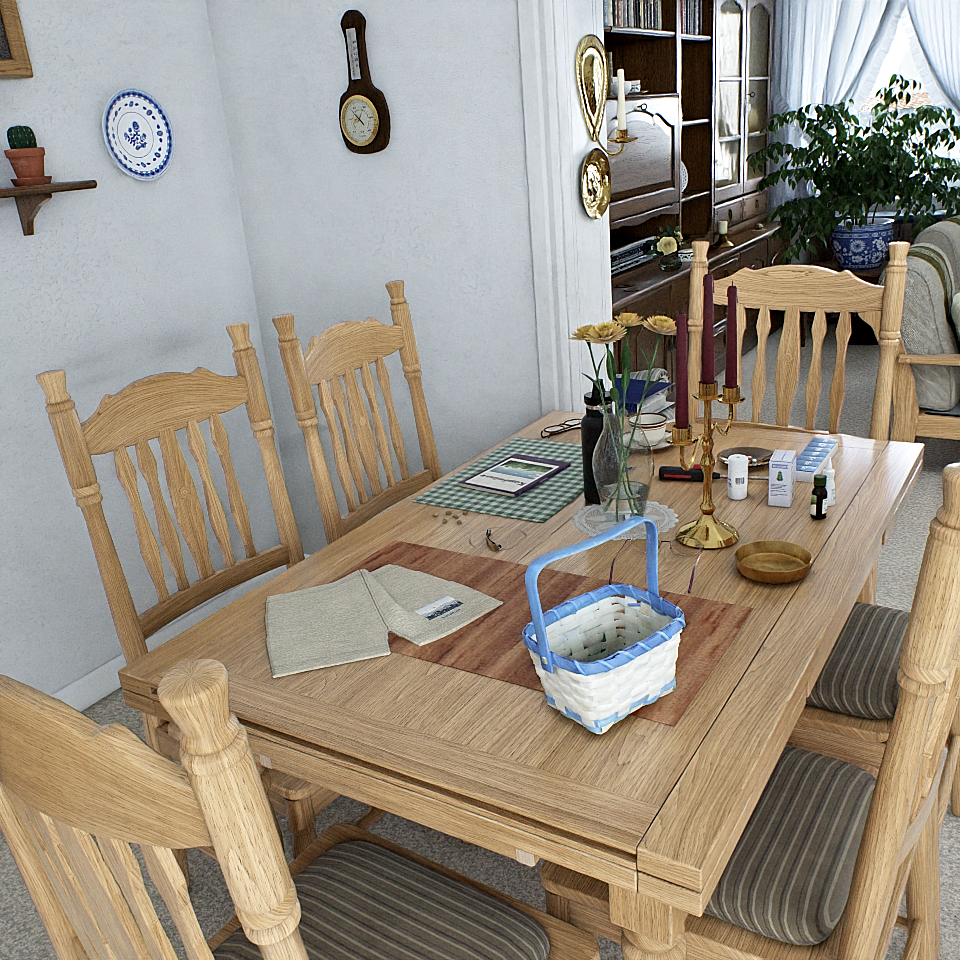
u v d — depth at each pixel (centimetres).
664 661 118.3
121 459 179.4
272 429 203.4
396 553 173.1
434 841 210.6
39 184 231.3
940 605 93.2
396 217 271.5
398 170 265.9
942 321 358.8
